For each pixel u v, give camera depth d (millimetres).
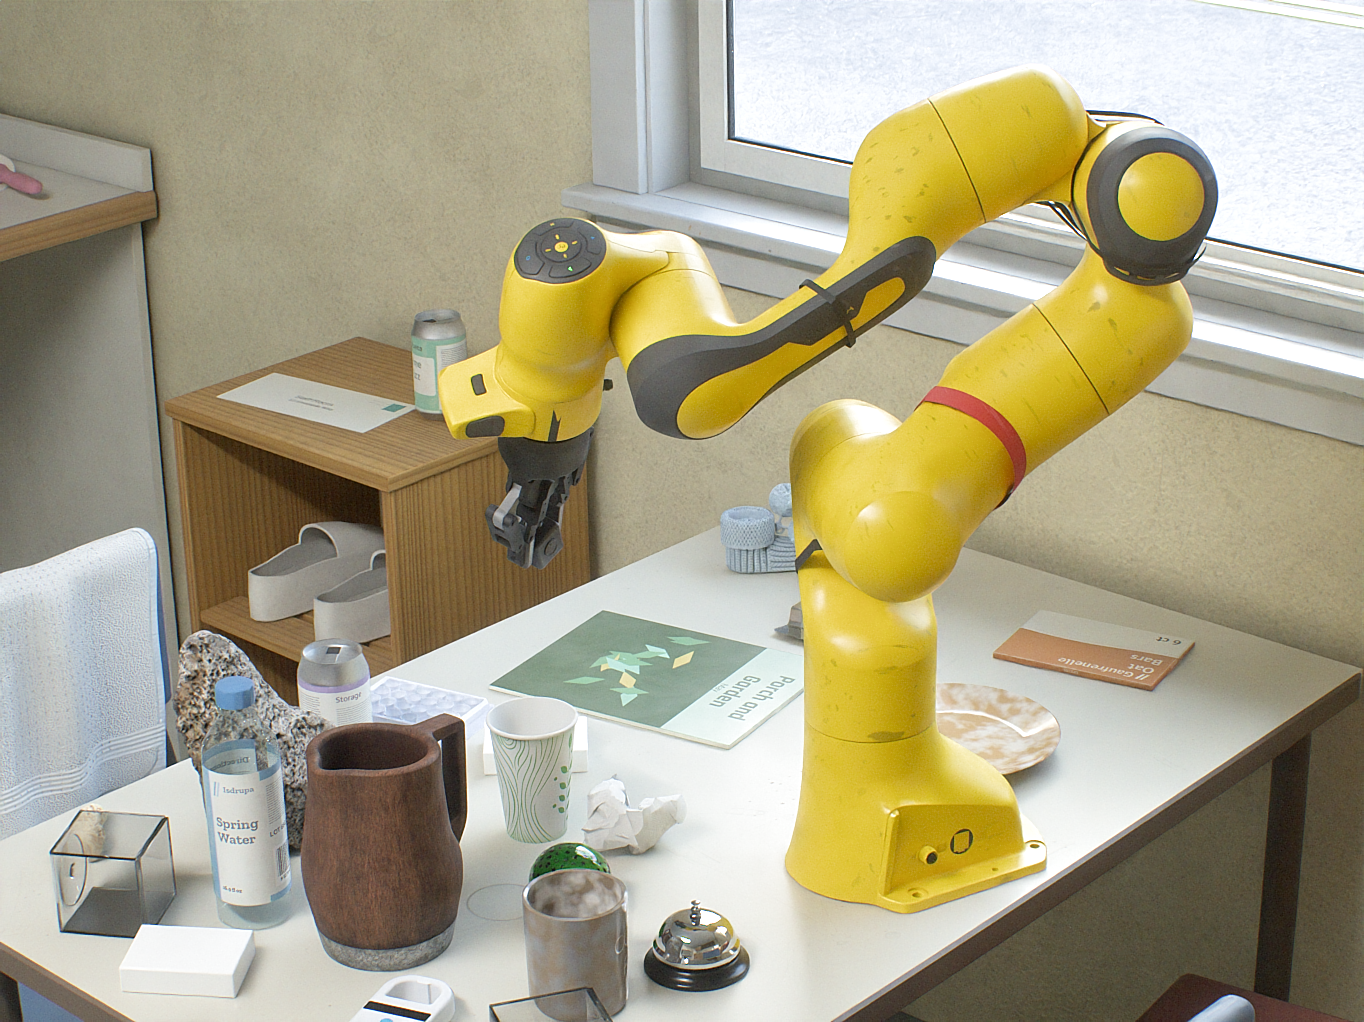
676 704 2664
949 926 2277
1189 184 2118
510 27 3320
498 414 2220
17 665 2749
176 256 3903
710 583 2947
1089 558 2961
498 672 2748
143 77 3839
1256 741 2581
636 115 3199
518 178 3386
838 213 3141
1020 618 2850
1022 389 2192
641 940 2264
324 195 3644
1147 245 2131
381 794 2162
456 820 2289
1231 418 2787
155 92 3830
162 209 3895
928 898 2302
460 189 3462
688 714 2643
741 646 2785
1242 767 2563
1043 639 2786
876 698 2262
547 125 3325
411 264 3565
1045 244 2959
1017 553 3026
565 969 2124
